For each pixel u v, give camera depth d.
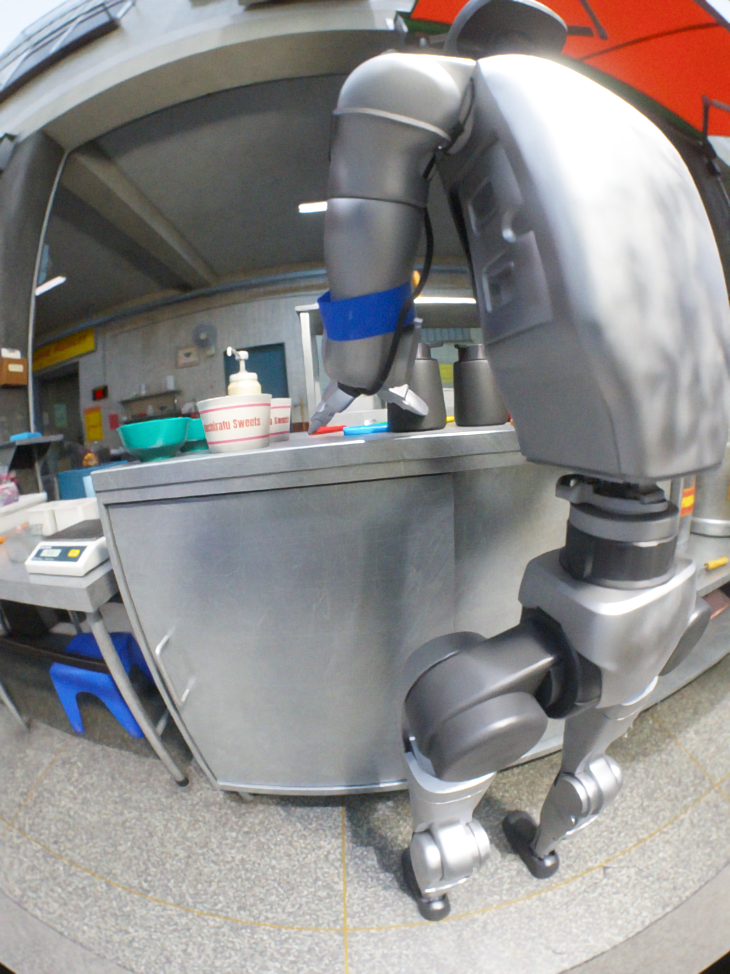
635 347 0.113
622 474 0.140
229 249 3.754
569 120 0.087
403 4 0.641
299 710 0.507
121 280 3.733
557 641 0.192
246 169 2.236
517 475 0.469
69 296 3.566
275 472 0.428
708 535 0.710
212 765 0.535
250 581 0.463
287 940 0.211
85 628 1.334
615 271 0.106
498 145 0.124
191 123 1.467
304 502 0.447
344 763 0.537
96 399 4.660
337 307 0.208
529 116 0.094
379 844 0.468
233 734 0.516
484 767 0.176
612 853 0.273
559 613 0.189
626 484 0.212
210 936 0.185
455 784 0.221
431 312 0.884
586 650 0.162
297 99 1.464
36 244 1.104
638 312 0.110
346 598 0.472
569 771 0.308
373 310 0.207
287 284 4.574
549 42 0.104
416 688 0.218
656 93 0.565
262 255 4.114
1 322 1.001
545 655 0.187
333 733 0.519
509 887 0.294
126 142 1.403
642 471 0.130
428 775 0.229
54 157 0.932
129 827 0.418
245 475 0.427
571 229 0.108
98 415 4.742
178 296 4.169
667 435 0.125
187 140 1.646
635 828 0.305
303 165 2.321
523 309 0.152
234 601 0.467
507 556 0.489
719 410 0.133
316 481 0.435
